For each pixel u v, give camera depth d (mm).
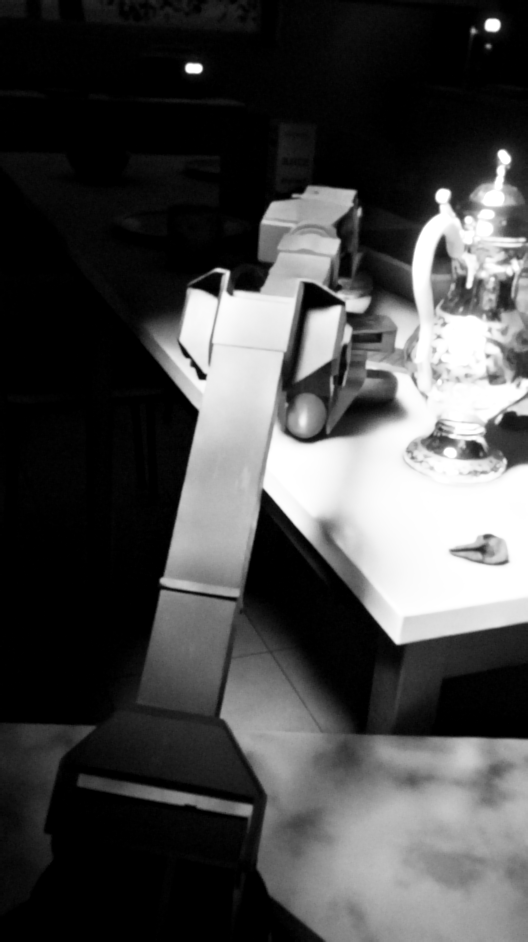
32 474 2569
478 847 660
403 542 794
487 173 2087
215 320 568
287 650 1932
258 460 534
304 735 751
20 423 2870
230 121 1949
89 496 1858
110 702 1753
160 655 501
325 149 4415
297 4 4102
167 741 480
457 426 896
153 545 2273
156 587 2110
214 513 526
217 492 530
